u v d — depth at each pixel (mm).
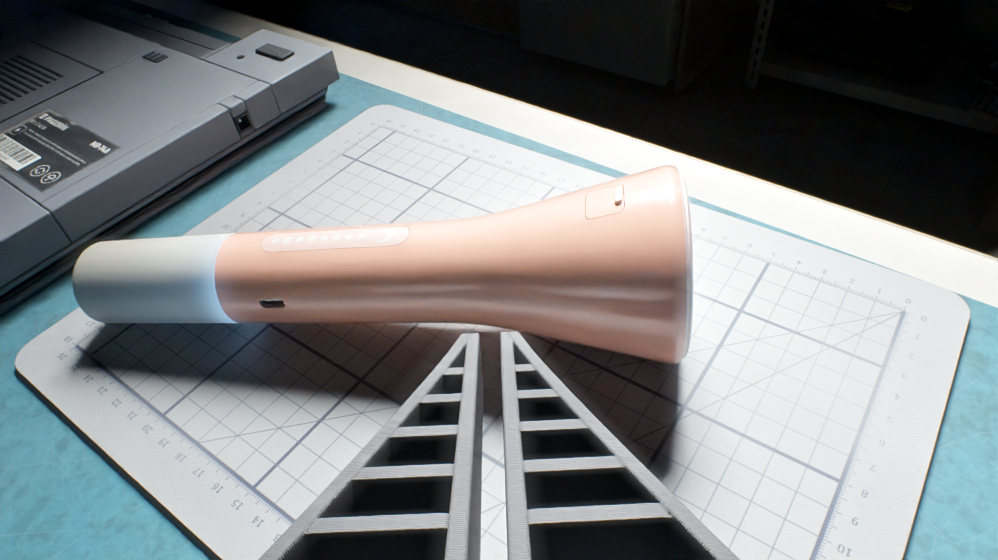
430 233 216
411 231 219
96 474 216
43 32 420
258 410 226
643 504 81
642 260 186
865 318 233
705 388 218
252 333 252
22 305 278
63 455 222
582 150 330
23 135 323
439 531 79
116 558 194
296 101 357
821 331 231
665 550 80
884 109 1845
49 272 285
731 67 2078
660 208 188
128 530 201
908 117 1808
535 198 297
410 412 109
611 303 192
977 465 194
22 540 201
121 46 391
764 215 284
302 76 354
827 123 1816
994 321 231
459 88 385
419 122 352
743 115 1876
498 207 295
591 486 91
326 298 221
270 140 353
